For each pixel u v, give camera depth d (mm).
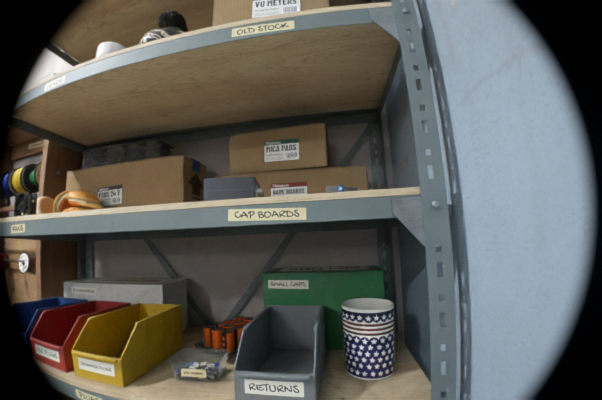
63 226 519
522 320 272
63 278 931
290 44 575
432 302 401
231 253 953
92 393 470
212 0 793
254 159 815
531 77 232
